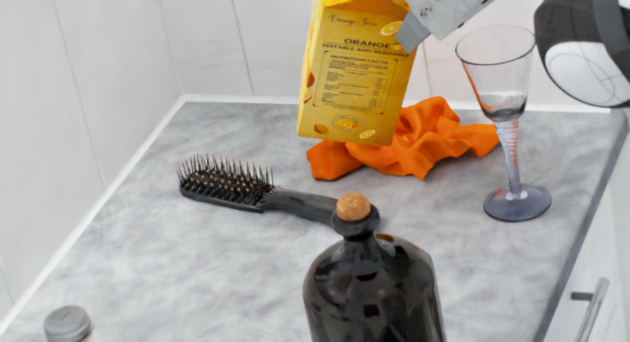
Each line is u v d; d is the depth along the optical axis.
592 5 1.208
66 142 1.827
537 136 1.858
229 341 1.646
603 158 1.809
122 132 1.933
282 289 1.702
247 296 1.702
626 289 2.004
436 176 1.825
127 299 1.732
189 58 2.028
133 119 1.954
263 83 2.011
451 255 1.702
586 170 1.787
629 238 1.966
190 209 1.853
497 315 1.610
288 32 1.963
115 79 1.914
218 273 1.744
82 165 1.858
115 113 1.917
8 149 1.728
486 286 1.650
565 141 1.840
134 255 1.797
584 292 1.794
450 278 1.671
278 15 1.956
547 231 1.708
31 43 1.759
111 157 1.913
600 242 1.901
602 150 1.817
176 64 2.036
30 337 1.706
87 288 1.760
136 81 1.957
